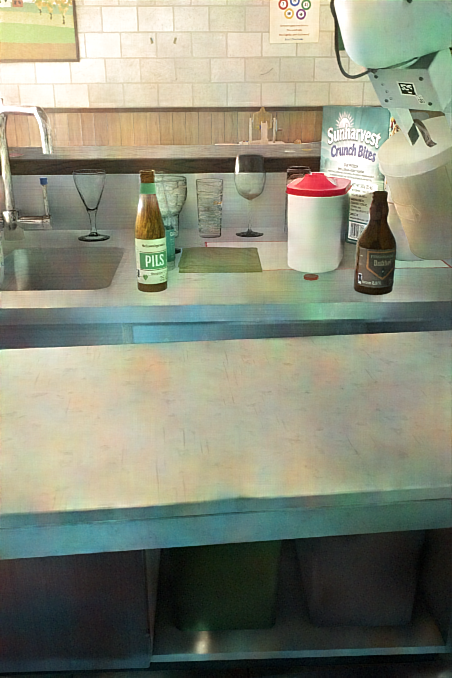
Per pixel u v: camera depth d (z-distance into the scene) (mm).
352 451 721
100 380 897
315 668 1518
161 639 1472
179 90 5772
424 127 1091
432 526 679
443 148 1065
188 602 1455
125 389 870
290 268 1339
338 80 5787
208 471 686
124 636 1384
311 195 1241
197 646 1453
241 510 645
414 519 673
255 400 838
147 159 1638
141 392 861
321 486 659
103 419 793
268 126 5610
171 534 649
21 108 1385
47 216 1591
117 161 1637
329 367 933
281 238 1601
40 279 1551
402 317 1148
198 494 647
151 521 641
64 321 1129
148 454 718
